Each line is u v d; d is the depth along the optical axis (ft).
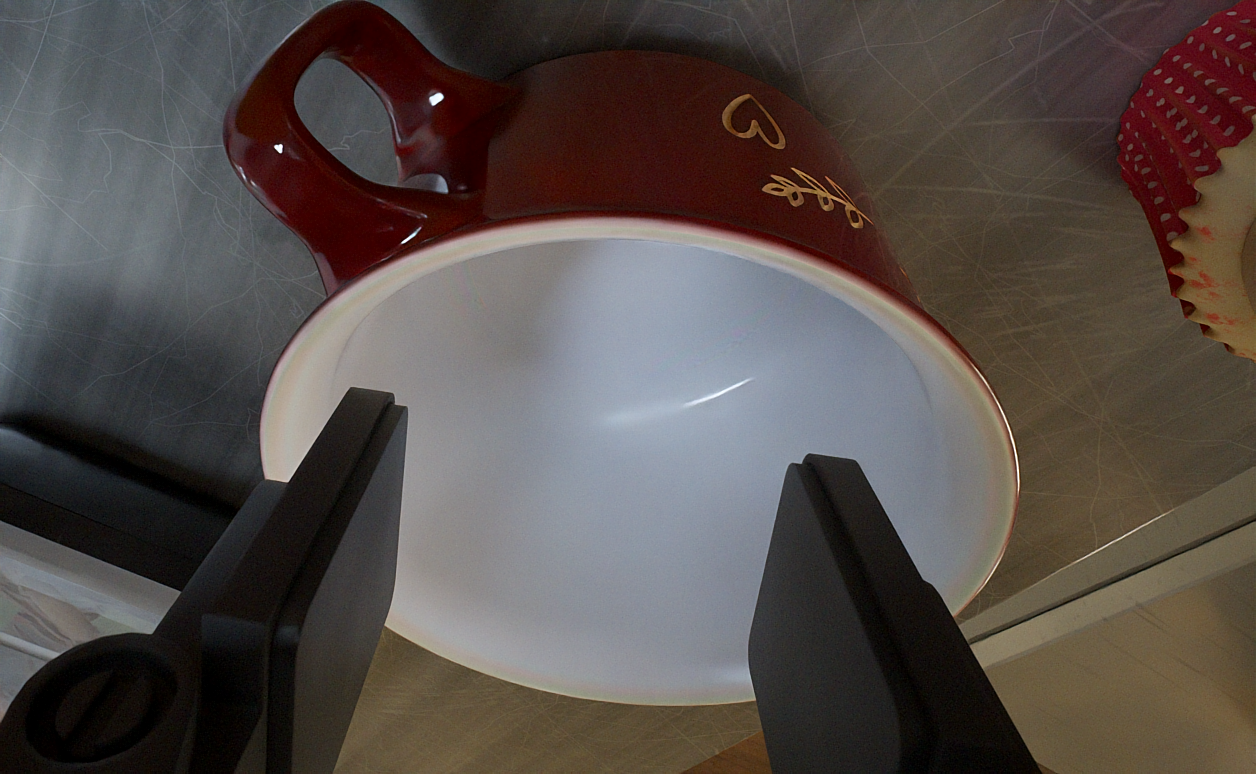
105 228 0.694
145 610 0.719
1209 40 0.472
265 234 0.674
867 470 0.504
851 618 0.229
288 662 0.200
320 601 0.217
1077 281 0.597
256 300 0.717
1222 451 0.668
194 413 0.815
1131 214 0.562
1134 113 0.513
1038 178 0.557
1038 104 0.528
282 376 0.391
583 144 0.400
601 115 0.425
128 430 0.845
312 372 0.402
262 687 0.198
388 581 0.321
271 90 0.365
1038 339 0.630
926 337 0.328
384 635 1.005
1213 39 0.472
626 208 0.342
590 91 0.454
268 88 0.366
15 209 0.696
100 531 0.752
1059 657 1.359
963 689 0.198
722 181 0.371
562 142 0.406
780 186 0.387
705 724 1.023
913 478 0.448
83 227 0.697
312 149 0.362
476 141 0.450
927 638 0.213
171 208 0.672
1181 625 1.273
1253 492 1.223
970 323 0.630
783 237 0.318
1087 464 0.696
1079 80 0.516
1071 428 0.676
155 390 0.804
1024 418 0.676
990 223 0.581
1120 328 0.615
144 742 0.169
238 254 0.690
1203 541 1.246
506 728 1.099
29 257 0.726
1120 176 0.548
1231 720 1.400
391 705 1.106
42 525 0.733
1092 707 1.428
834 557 0.249
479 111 0.485
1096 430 0.673
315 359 0.393
